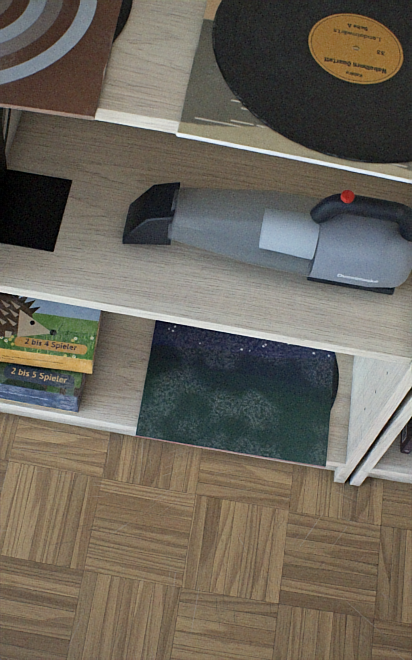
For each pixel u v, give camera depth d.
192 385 1.603
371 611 1.549
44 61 0.924
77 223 1.290
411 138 0.924
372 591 1.565
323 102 0.934
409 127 0.931
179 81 0.936
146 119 0.914
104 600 1.514
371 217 1.181
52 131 1.359
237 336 1.655
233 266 1.284
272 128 0.912
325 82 0.947
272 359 1.642
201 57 0.947
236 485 1.628
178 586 1.537
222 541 1.580
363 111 0.934
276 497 1.625
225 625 1.515
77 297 1.237
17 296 1.510
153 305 1.243
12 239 1.265
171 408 1.580
